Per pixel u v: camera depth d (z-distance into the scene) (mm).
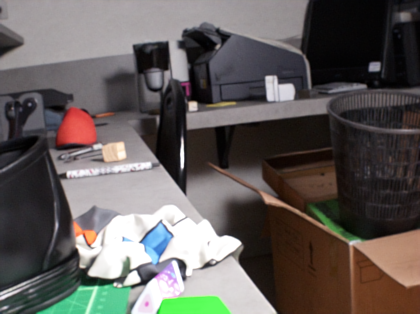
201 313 196
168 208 416
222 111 1763
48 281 293
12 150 328
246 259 2583
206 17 2430
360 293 1362
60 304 300
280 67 2104
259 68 2089
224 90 2073
